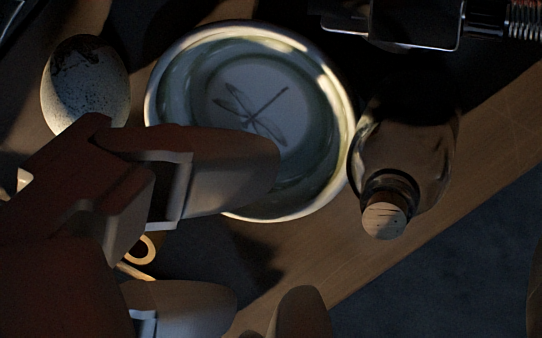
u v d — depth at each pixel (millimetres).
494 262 1420
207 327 288
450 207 419
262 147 261
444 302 1480
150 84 400
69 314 183
